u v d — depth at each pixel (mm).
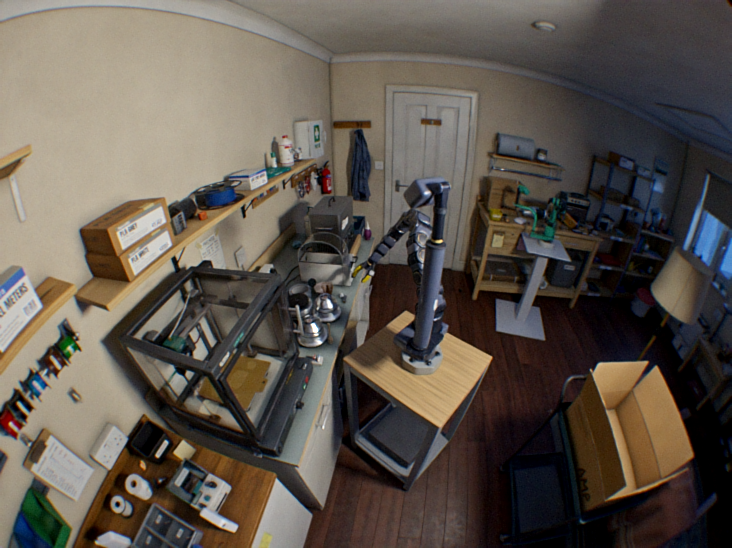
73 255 513
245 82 1172
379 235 3291
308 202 2356
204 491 572
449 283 3108
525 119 2229
